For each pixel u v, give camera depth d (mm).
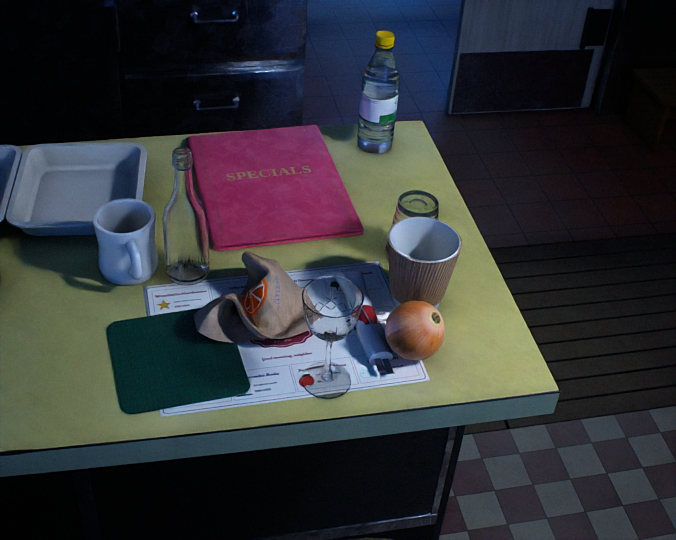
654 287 2896
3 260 1400
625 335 2723
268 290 1307
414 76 3835
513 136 3524
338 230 1476
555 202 3213
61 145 1572
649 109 3479
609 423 2460
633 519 2227
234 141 1655
